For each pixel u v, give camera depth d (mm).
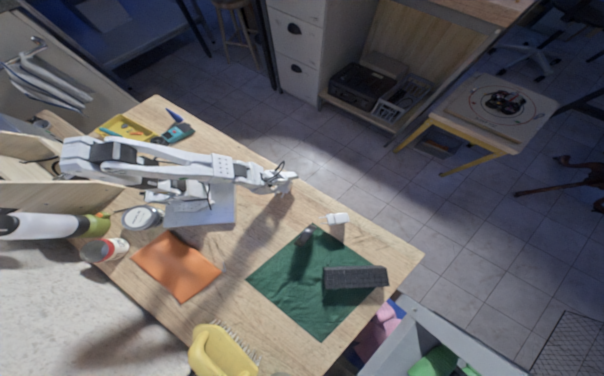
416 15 952
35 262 340
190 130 477
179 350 348
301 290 373
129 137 484
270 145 1338
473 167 1275
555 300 1026
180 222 402
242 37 1684
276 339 349
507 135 808
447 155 1232
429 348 311
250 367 308
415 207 1192
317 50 949
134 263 392
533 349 959
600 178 1003
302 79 1199
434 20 931
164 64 1587
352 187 1236
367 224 414
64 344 261
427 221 1164
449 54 1016
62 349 255
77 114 731
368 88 1077
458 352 235
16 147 406
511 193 1217
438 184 1239
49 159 447
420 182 1244
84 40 1355
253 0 898
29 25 518
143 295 373
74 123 745
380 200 1207
